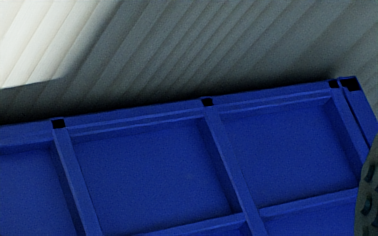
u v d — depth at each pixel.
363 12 0.467
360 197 0.127
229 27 0.430
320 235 0.468
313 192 0.479
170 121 0.456
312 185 0.481
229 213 0.453
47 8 0.360
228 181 0.453
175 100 0.483
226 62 0.463
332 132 0.504
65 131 0.428
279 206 0.456
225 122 0.479
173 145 0.460
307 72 0.512
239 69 0.477
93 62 0.414
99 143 0.444
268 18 0.436
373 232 0.121
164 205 0.441
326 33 0.474
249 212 0.446
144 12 0.390
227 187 0.455
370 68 0.541
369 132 0.501
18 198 0.414
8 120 0.436
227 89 0.494
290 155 0.485
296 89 0.495
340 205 0.482
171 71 0.451
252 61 0.473
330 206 0.477
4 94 0.411
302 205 0.461
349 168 0.497
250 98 0.480
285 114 0.497
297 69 0.504
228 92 0.499
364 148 0.494
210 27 0.423
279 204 0.457
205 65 0.458
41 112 0.441
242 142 0.477
